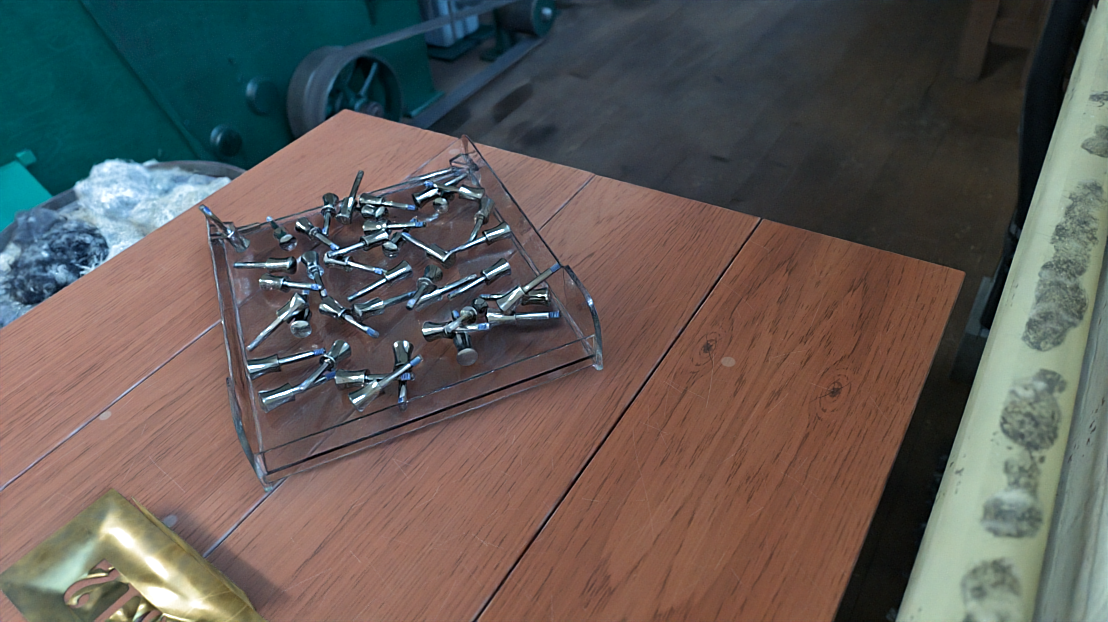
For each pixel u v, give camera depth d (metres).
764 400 0.560
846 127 2.303
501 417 0.567
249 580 0.485
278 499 0.529
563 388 0.584
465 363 0.582
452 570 0.479
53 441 0.584
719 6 3.051
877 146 2.213
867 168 2.135
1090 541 0.403
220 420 0.587
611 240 0.714
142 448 0.572
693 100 2.499
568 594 0.462
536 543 0.489
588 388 0.582
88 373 0.637
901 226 1.933
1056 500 0.531
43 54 1.598
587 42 2.896
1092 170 0.576
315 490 0.532
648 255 0.694
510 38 2.831
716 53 2.742
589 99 2.559
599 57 2.792
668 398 0.569
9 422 0.602
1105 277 0.662
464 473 0.533
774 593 0.452
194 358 0.641
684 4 3.093
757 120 2.373
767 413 0.551
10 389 0.630
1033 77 1.172
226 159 2.045
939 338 0.592
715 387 0.573
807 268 0.664
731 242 0.698
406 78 2.524
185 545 0.488
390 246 0.681
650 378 0.585
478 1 2.805
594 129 2.410
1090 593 0.368
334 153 0.874
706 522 0.490
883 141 2.230
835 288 0.642
